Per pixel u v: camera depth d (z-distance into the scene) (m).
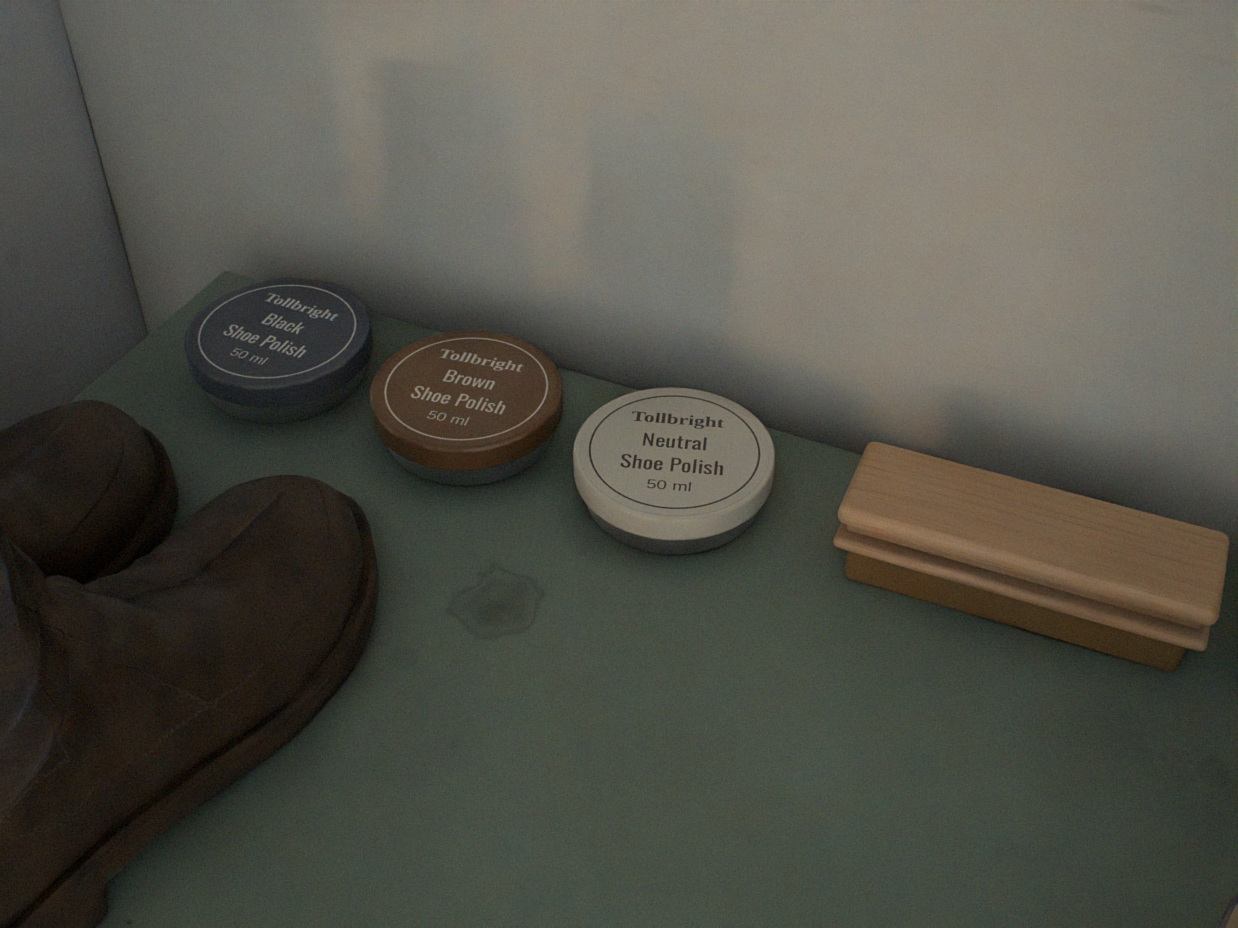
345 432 0.686
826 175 0.616
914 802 0.532
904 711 0.563
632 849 0.516
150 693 0.487
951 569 0.585
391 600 0.606
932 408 0.669
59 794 0.453
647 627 0.595
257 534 0.566
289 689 0.546
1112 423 0.632
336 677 0.564
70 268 0.809
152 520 0.615
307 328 0.702
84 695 0.463
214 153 0.767
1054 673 0.578
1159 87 0.533
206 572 0.547
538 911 0.498
